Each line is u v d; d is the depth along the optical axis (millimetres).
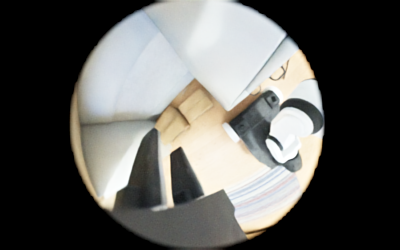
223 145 723
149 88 538
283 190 450
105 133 359
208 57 172
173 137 732
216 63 168
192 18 72
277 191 483
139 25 139
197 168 839
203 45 136
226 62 131
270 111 406
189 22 86
